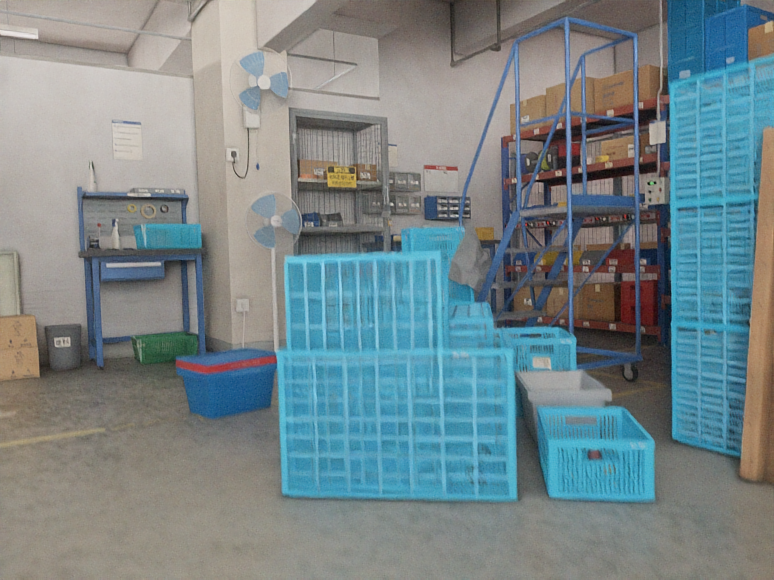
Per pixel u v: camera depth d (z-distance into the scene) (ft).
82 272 15.688
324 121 18.119
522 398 8.726
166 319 16.760
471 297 9.722
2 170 14.757
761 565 4.785
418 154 20.759
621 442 6.036
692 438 7.811
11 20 21.747
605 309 17.240
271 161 15.558
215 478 7.028
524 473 6.912
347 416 6.272
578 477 6.131
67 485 6.937
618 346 15.734
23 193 14.989
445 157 21.327
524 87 23.079
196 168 17.061
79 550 5.354
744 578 4.605
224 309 15.575
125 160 16.133
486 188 22.282
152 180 16.485
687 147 7.591
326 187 18.254
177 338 15.348
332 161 18.182
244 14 15.111
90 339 15.550
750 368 6.524
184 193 16.771
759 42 13.409
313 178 16.966
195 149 17.034
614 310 16.991
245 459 7.666
